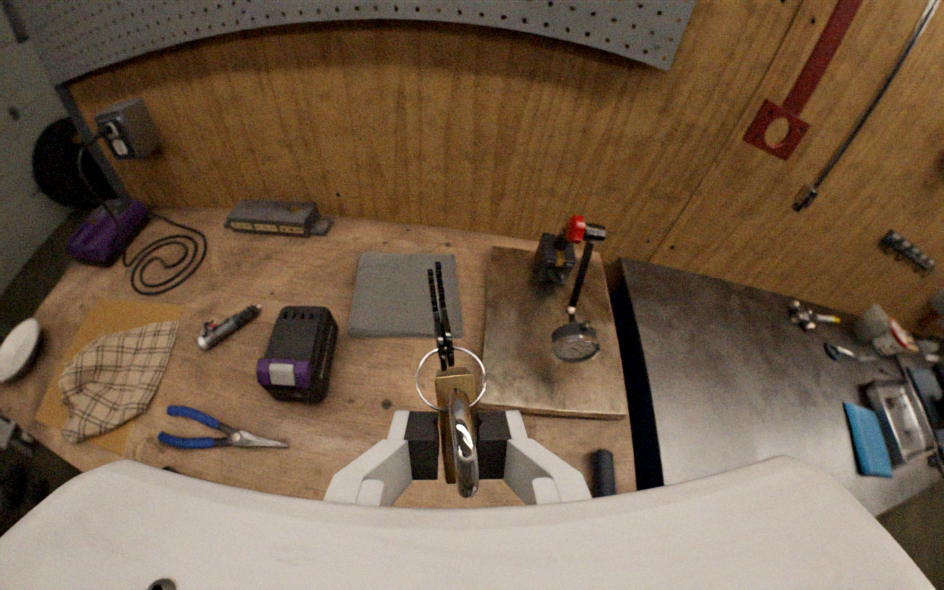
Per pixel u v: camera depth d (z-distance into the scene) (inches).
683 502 2.11
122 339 13.78
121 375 13.19
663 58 12.18
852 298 23.14
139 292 16.59
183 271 18.26
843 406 17.37
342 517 2.06
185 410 12.84
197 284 17.90
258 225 20.39
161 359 14.44
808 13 7.86
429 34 12.79
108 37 9.48
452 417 3.26
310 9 10.91
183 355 14.92
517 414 3.99
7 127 35.96
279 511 2.01
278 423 13.84
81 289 16.04
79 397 10.92
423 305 18.72
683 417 16.25
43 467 28.78
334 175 20.13
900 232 15.36
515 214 21.85
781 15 8.54
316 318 14.97
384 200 21.74
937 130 8.26
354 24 12.30
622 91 14.07
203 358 15.06
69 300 15.28
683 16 9.76
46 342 12.96
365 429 14.37
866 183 13.61
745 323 21.35
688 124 14.70
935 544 29.08
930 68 6.09
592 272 20.83
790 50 9.67
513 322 17.74
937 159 9.56
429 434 3.59
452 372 4.69
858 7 5.80
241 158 18.85
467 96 15.43
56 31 7.71
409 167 19.43
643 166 17.47
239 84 14.45
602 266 25.05
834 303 24.31
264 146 18.16
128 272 17.65
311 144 18.15
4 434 27.27
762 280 23.60
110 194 69.92
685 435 15.59
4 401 9.63
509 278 19.63
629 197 19.47
